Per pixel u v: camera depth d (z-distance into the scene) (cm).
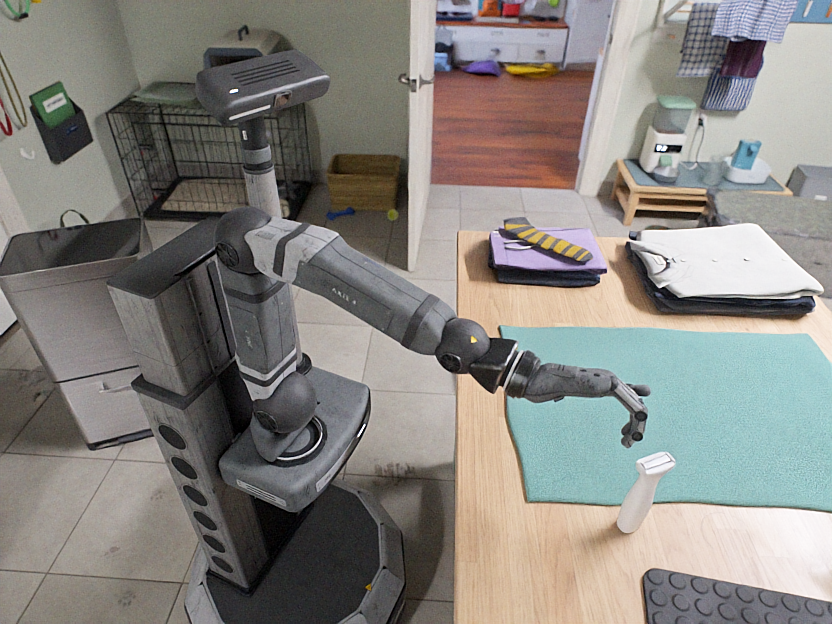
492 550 73.7
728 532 76.4
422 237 317.8
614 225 333.0
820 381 99.8
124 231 170.3
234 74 80.0
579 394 68.0
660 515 78.3
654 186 315.4
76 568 161.8
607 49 315.3
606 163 352.5
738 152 322.3
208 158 367.0
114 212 318.8
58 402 213.0
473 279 124.6
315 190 364.2
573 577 71.0
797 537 75.9
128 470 188.9
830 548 74.7
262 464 103.8
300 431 109.0
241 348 91.6
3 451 194.3
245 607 129.2
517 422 90.8
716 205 278.9
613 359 103.5
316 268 73.5
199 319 90.0
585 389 67.4
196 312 89.2
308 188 360.8
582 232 131.8
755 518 78.1
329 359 234.8
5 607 152.7
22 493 181.2
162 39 323.0
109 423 190.3
